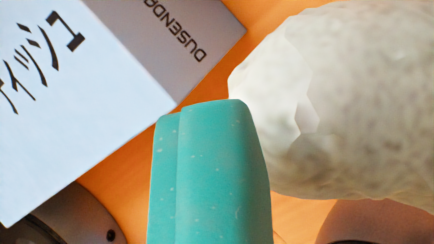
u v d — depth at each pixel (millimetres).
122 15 359
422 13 128
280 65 123
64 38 373
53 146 440
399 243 373
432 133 123
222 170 97
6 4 382
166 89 358
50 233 557
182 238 91
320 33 123
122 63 361
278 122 120
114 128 397
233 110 105
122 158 523
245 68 131
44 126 432
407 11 127
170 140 103
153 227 94
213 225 92
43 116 427
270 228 105
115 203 564
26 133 448
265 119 121
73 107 405
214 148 100
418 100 122
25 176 481
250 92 123
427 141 124
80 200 567
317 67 121
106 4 356
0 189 511
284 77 121
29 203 501
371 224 383
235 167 98
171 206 95
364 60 121
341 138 119
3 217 536
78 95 396
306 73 121
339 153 119
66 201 564
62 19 365
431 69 122
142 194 537
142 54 358
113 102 383
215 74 423
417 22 126
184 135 102
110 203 568
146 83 360
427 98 122
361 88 120
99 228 568
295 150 120
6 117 449
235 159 99
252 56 131
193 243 90
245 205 95
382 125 121
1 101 441
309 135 118
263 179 106
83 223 563
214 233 91
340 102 119
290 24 126
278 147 120
